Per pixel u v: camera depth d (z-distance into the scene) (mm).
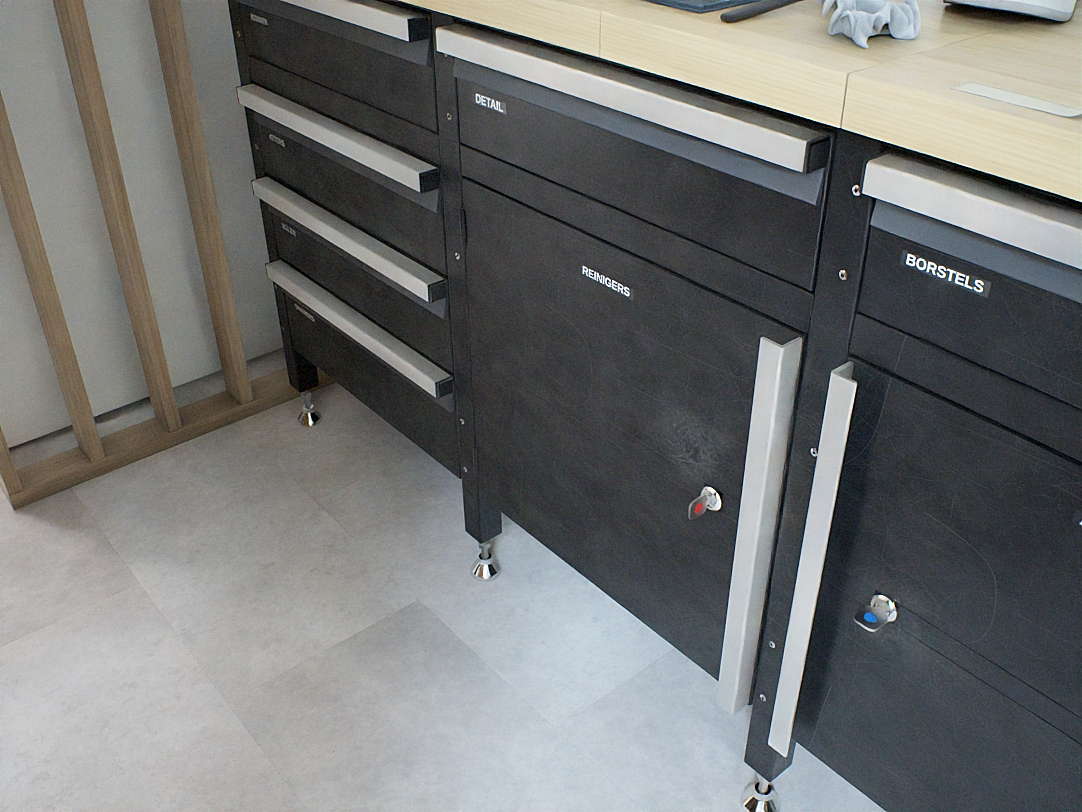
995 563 791
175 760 1256
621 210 989
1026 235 649
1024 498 750
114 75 1646
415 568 1547
